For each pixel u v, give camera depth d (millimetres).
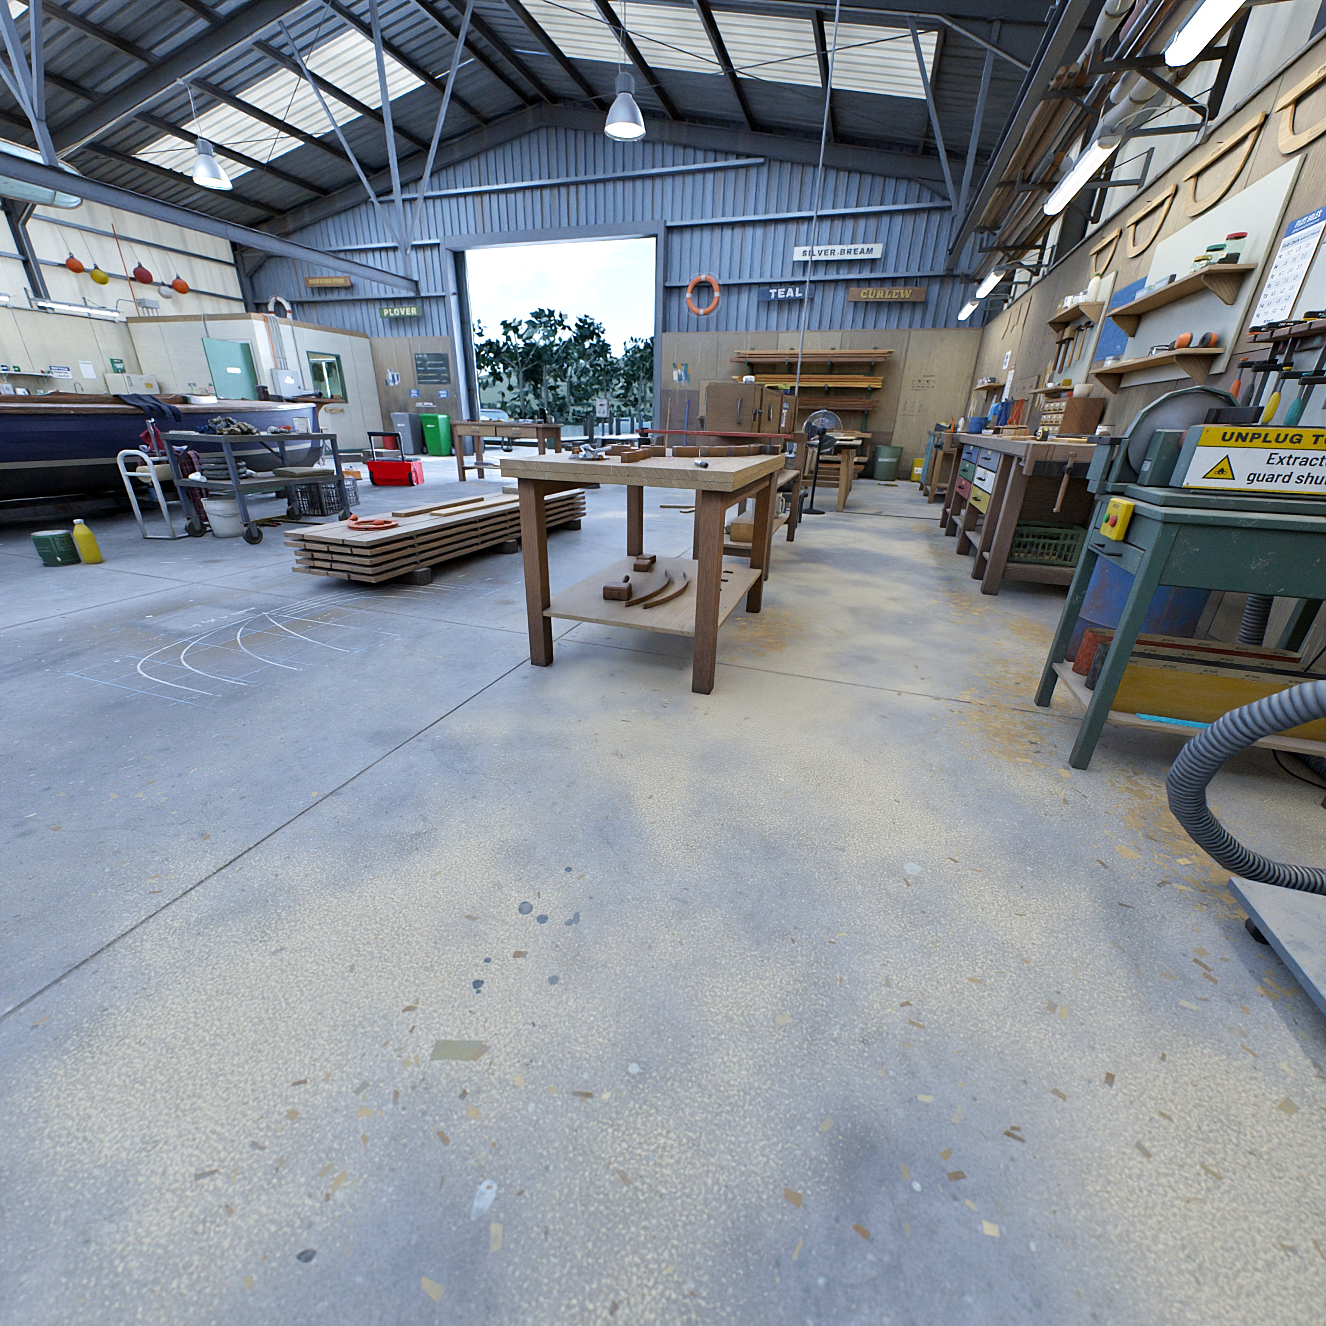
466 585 3397
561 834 1406
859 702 2112
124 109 8471
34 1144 793
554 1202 749
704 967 1076
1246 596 2215
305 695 2048
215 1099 850
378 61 7104
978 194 4544
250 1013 972
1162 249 3350
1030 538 3406
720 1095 873
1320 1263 714
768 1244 717
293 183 11406
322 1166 778
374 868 1286
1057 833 1458
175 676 2163
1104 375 3651
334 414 12390
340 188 12105
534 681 2205
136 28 7592
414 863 1303
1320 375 1942
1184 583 1482
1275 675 1611
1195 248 2975
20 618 2691
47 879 1232
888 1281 689
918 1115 855
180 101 8987
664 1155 800
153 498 4935
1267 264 2408
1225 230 2724
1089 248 4722
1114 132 3291
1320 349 2009
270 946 1093
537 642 2295
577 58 8692
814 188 9574
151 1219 723
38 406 3919
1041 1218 747
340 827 1409
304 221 12485
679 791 1580
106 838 1352
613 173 10273
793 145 9319
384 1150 797
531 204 11032
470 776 1620
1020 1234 732
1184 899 1264
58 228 10498
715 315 10724
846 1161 799
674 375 11135
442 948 1099
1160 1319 665
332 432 12410
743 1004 1010
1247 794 1638
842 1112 856
